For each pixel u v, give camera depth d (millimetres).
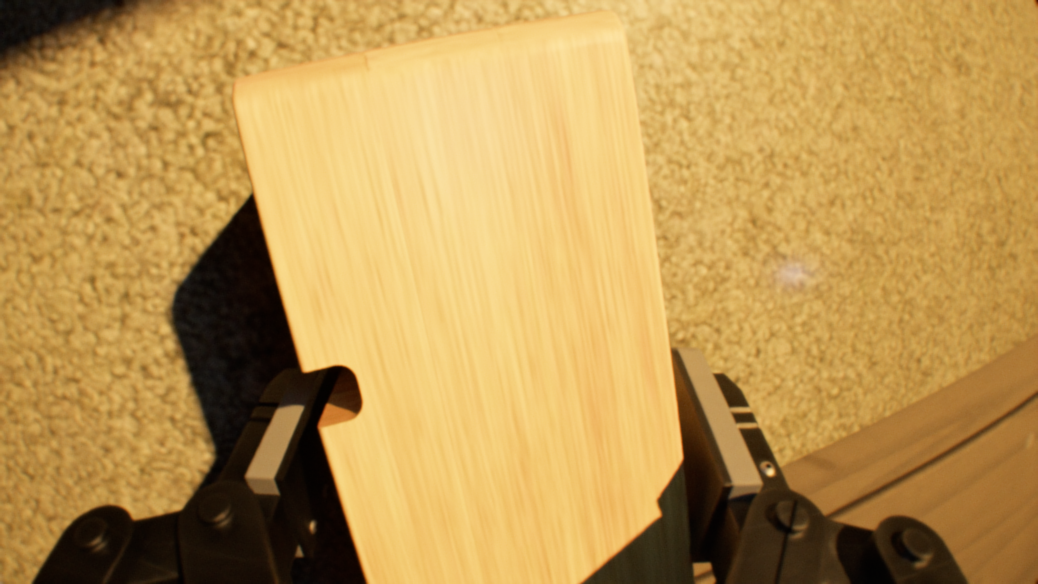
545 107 77
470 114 75
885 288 164
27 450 128
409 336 79
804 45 145
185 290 129
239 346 133
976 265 170
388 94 73
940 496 188
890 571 65
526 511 87
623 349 85
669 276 150
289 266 74
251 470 82
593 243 81
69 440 129
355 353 78
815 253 157
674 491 91
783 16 142
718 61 141
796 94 147
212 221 127
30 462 128
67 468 131
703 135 144
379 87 72
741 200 149
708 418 92
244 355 134
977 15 154
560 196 79
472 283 79
